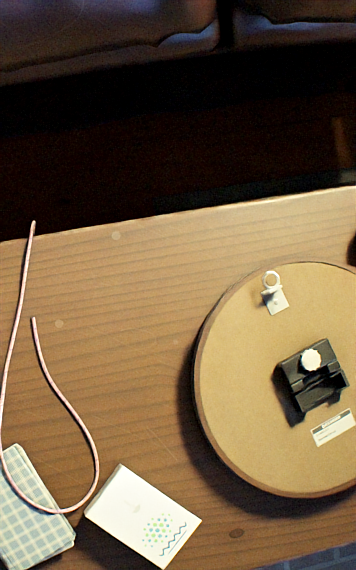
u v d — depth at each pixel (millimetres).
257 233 874
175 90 1440
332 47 1280
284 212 876
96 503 815
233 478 846
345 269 841
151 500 813
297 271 842
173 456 850
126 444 852
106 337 865
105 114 1522
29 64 734
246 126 1665
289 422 825
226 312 839
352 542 835
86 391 859
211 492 844
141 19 694
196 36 765
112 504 814
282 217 875
